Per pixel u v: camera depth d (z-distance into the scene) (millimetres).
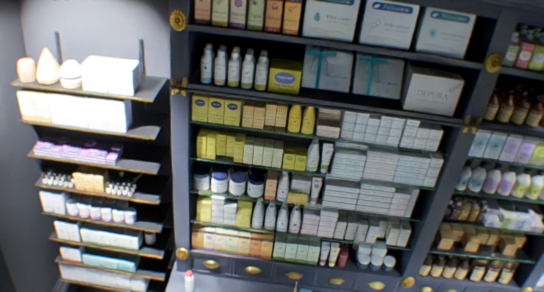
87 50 2665
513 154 2447
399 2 2025
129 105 2624
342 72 2364
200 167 2783
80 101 2531
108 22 2557
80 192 2885
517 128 2318
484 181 2621
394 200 2696
